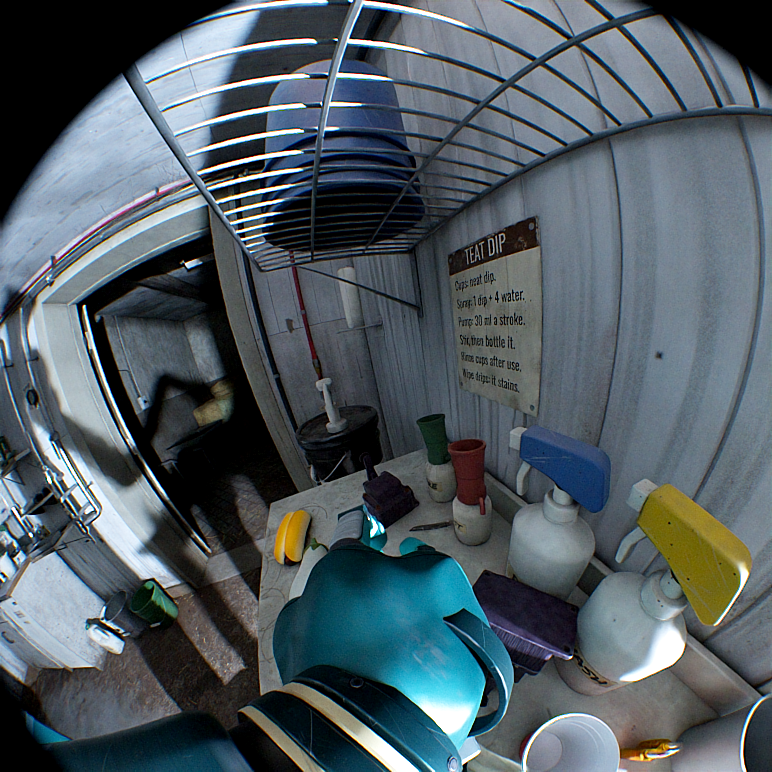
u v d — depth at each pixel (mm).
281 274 811
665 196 85
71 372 402
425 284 459
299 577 296
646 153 71
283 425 1103
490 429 441
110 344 1139
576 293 202
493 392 391
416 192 243
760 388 87
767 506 94
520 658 180
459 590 85
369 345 1122
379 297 752
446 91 62
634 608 126
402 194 207
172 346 2407
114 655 494
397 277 568
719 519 136
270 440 3363
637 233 122
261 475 2438
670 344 143
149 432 1785
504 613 202
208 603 1059
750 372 92
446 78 125
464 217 282
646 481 130
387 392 1082
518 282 258
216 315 3007
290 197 167
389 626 59
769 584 86
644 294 145
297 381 1059
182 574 1050
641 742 110
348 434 702
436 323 481
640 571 227
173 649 731
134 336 1531
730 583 65
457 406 528
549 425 308
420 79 148
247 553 1445
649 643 107
